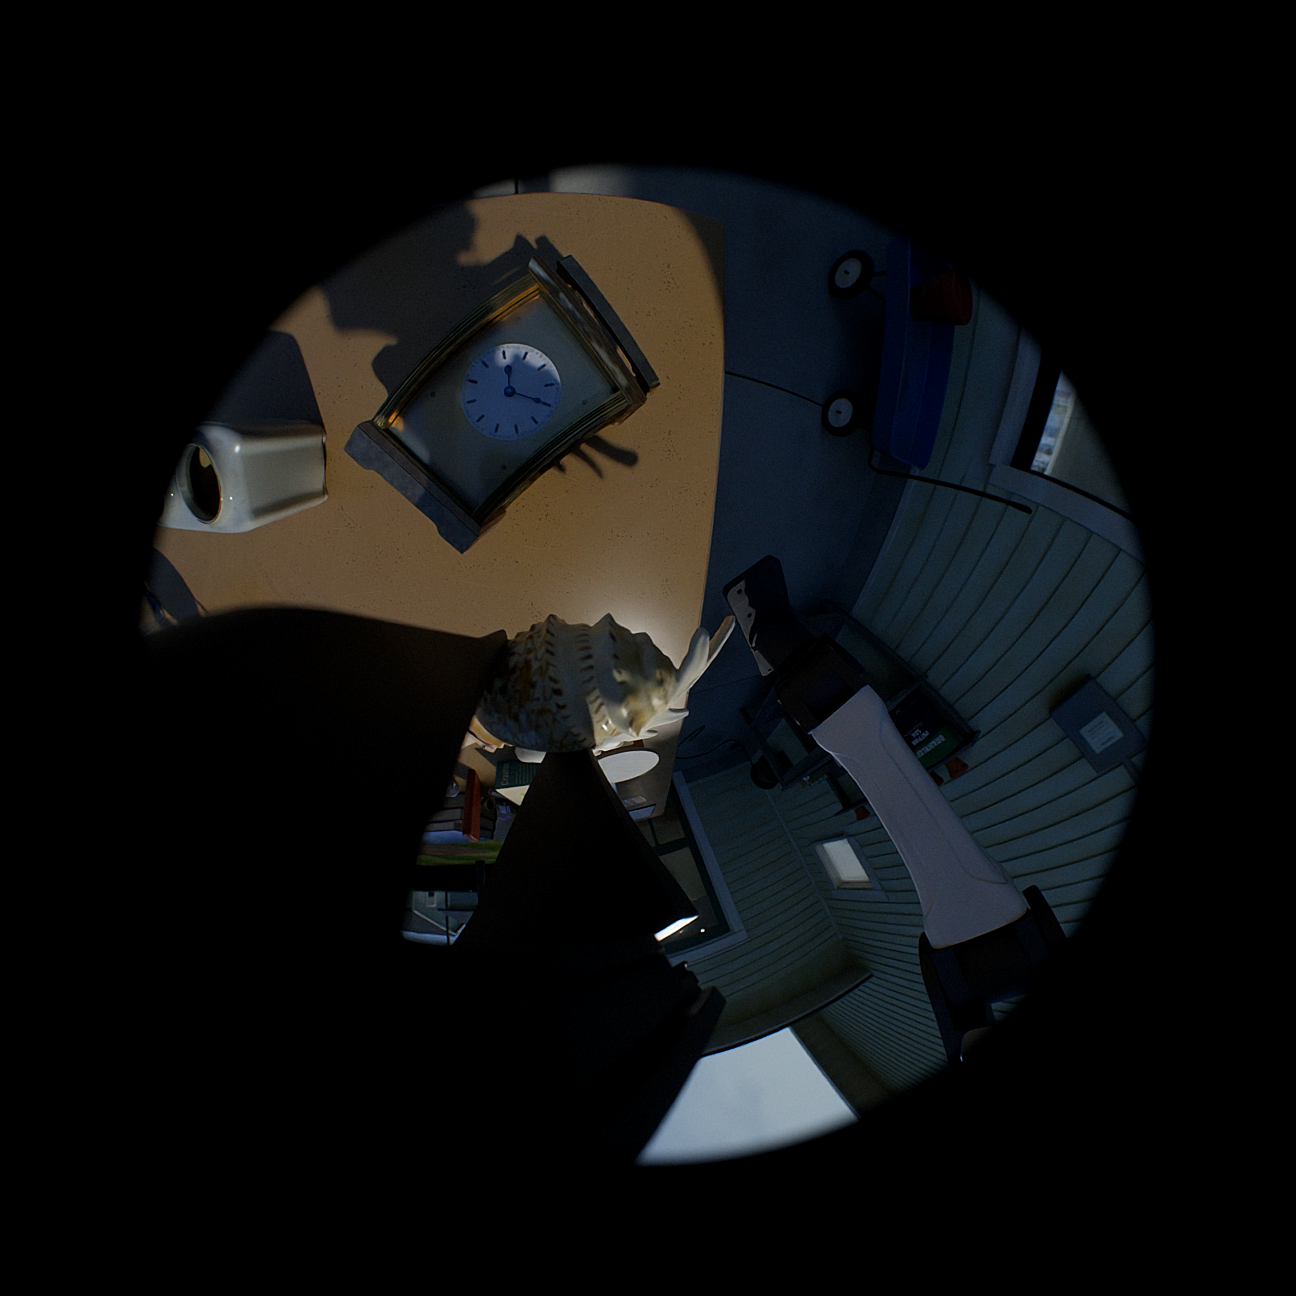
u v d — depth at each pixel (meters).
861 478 0.830
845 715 0.155
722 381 0.103
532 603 0.186
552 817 0.064
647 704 0.066
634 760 0.279
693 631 0.262
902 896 0.825
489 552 0.146
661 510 0.163
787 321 0.324
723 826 2.414
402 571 0.127
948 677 0.742
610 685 0.058
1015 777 0.375
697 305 0.061
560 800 0.068
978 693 0.588
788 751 2.193
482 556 0.146
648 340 0.077
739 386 0.513
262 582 0.064
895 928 0.777
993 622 0.493
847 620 1.256
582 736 0.062
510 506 0.131
